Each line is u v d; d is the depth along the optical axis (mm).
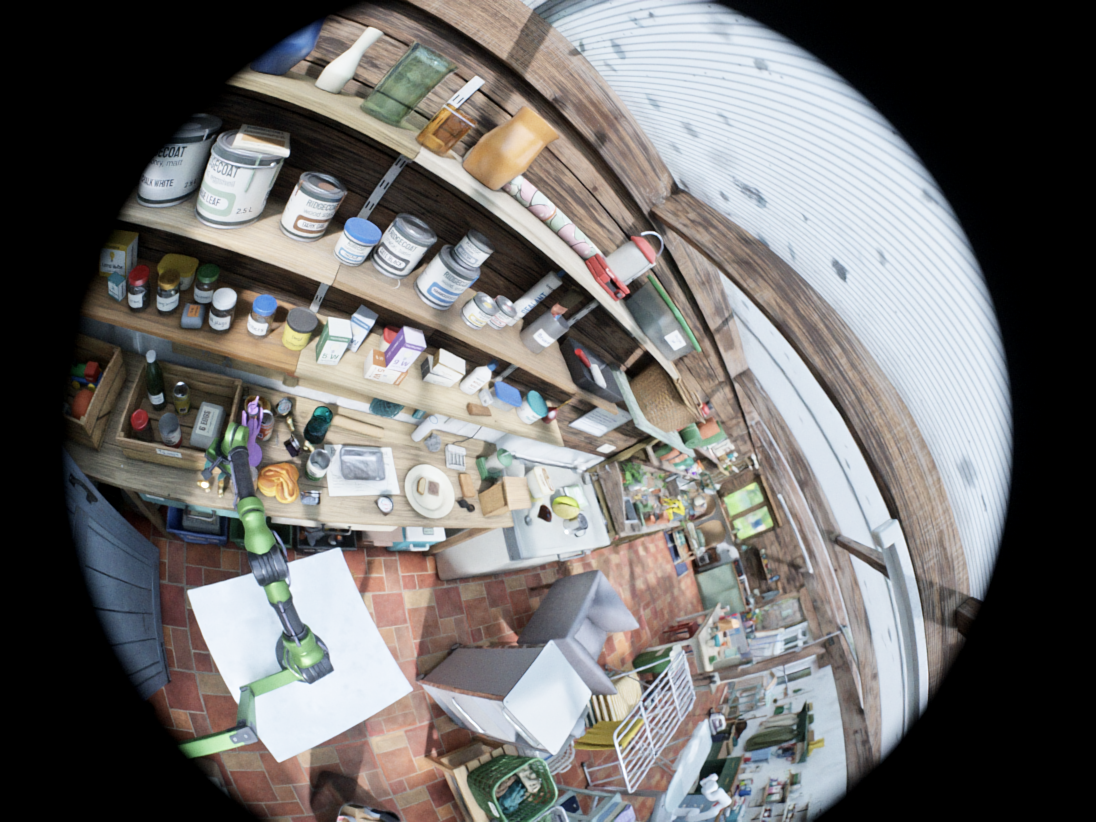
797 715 2635
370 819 500
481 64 314
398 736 1166
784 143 196
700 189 552
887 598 570
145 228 224
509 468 1814
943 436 194
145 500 478
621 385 1332
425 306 657
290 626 442
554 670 1258
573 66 327
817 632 3884
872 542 670
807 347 423
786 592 4653
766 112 170
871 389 333
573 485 2238
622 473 2663
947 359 143
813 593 3026
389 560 1810
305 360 670
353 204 532
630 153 541
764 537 5281
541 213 642
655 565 4589
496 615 2179
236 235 318
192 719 396
